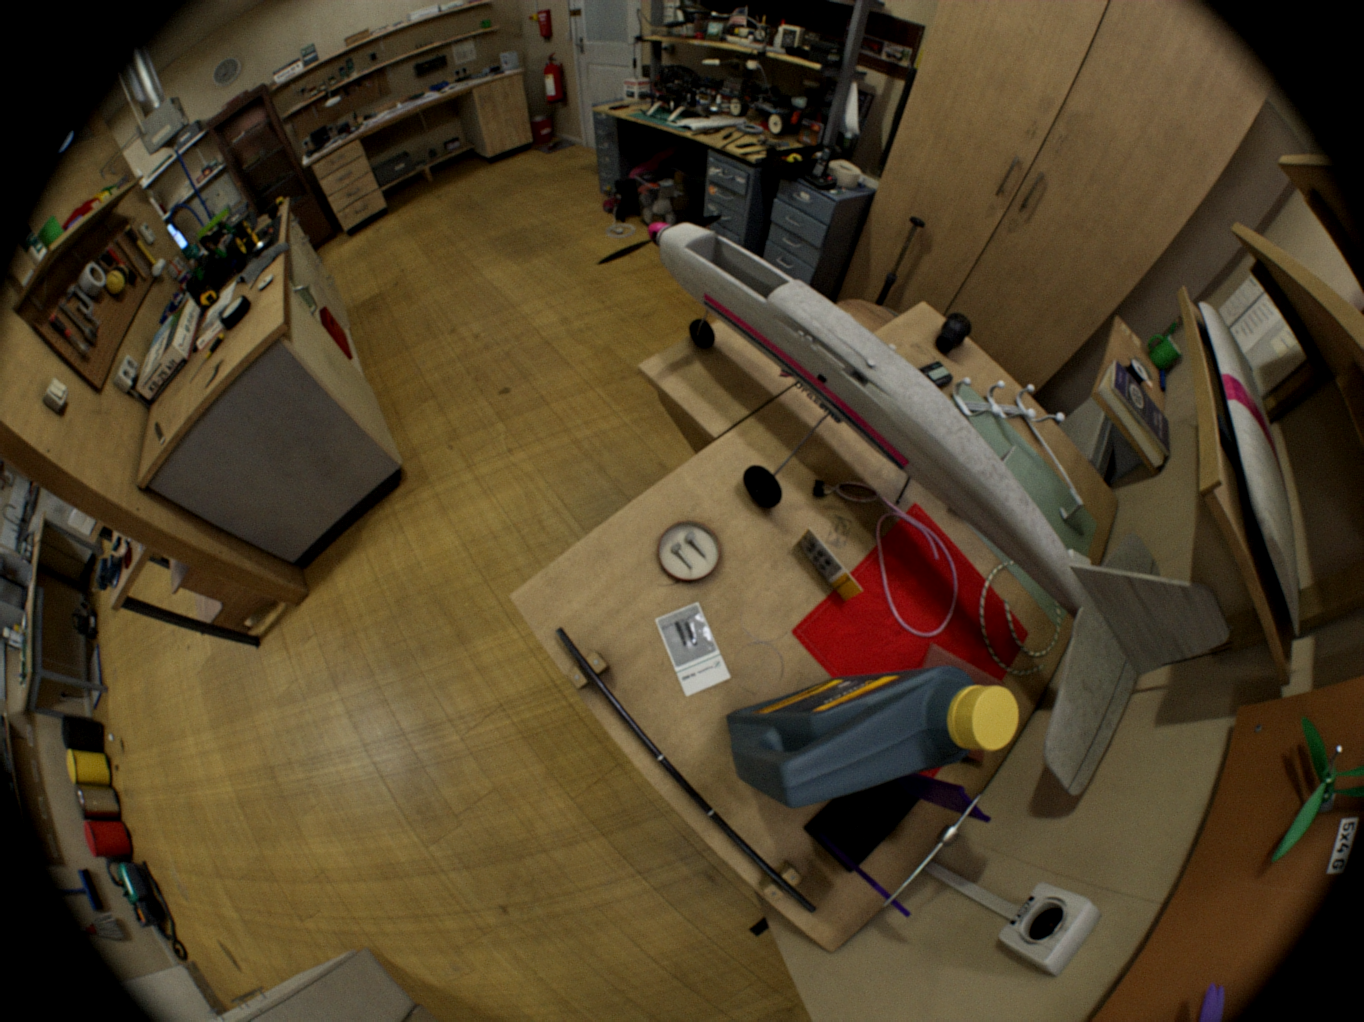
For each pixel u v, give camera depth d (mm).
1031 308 1078
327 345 1082
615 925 921
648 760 454
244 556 920
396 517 1383
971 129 784
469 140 2572
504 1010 722
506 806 1049
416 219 2279
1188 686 237
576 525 1410
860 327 437
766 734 347
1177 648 245
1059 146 605
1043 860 261
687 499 583
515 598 518
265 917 639
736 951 897
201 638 1080
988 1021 133
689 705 481
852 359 424
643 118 1381
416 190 2533
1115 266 718
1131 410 555
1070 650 326
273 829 846
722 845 416
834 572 518
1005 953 193
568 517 1419
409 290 1907
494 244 2068
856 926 369
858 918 374
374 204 2180
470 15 1498
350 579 1278
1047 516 610
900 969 266
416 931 813
